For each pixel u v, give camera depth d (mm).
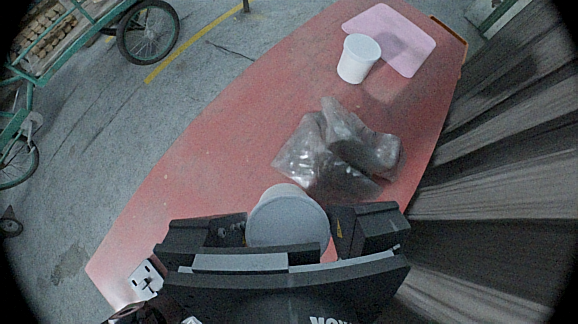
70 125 1091
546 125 265
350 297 70
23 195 903
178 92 1196
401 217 90
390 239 86
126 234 295
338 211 134
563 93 216
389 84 409
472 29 1687
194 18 1404
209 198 326
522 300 133
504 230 271
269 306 60
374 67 419
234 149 351
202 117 364
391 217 91
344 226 119
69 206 934
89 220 928
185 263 78
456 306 216
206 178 335
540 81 330
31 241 823
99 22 668
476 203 359
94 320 751
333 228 154
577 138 158
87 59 1273
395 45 444
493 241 282
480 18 1604
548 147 201
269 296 64
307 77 399
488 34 1568
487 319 160
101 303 792
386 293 73
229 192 331
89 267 267
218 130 359
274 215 161
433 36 481
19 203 882
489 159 426
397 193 345
